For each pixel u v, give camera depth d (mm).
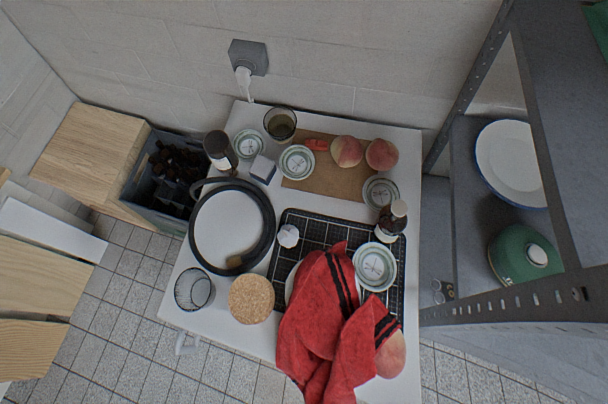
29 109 1311
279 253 785
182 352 765
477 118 867
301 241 799
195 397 1195
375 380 621
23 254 1216
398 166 898
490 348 854
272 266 767
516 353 845
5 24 1187
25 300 1221
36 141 1351
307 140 946
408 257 750
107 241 1582
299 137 986
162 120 1458
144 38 1028
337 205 850
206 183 909
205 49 982
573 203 363
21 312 1277
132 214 1389
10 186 1186
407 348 645
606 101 437
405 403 600
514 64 724
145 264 1501
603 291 298
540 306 378
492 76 766
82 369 1278
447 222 1061
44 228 1282
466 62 756
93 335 1340
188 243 821
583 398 1060
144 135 1442
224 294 739
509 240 613
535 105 452
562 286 346
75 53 1238
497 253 617
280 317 700
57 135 1412
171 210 1380
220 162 802
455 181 770
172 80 1168
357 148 874
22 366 1204
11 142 1242
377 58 823
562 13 547
